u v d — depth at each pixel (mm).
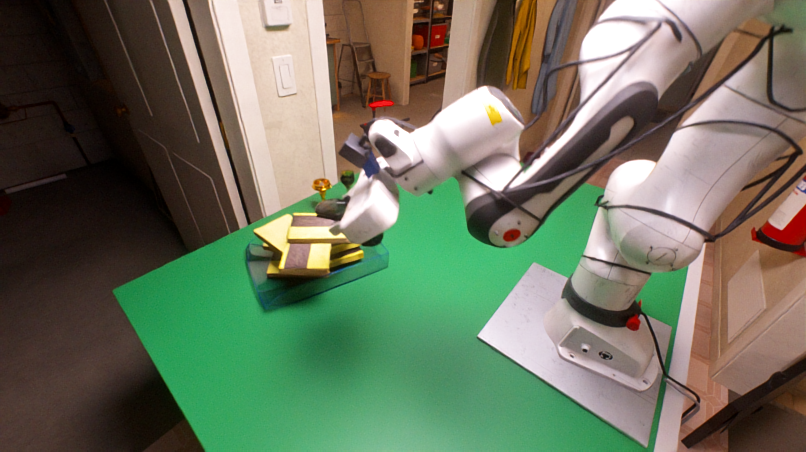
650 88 340
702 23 320
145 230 2354
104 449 1248
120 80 1433
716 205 444
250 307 799
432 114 4561
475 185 454
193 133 1133
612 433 582
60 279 1957
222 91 957
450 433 579
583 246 1003
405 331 749
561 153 376
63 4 1826
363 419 596
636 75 342
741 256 1820
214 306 800
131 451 1244
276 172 1145
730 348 1446
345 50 4982
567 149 371
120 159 3150
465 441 569
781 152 411
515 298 821
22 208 2561
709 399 1427
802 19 324
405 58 4501
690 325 775
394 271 905
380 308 801
